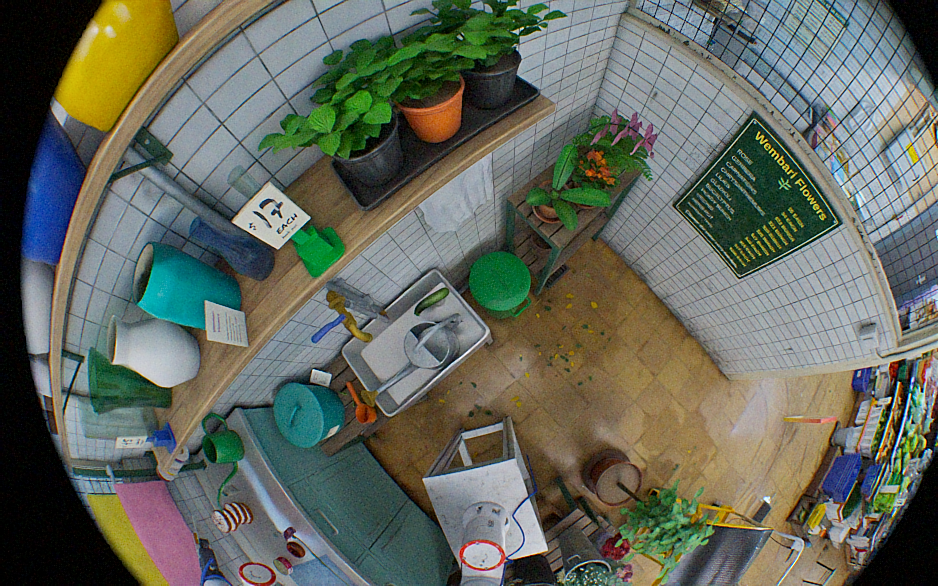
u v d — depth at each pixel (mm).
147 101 69
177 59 71
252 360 684
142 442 189
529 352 1605
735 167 731
